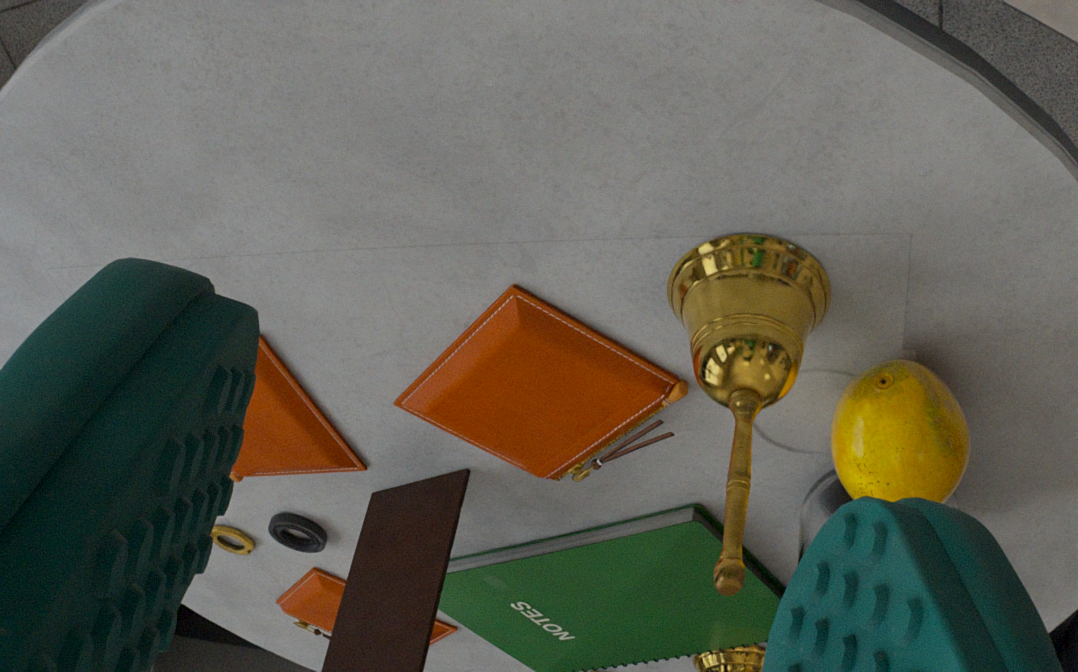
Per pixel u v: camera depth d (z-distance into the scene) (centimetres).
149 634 5.0
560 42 32.4
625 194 36.9
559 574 57.4
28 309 48.7
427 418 49.2
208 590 72.4
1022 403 41.9
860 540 6.3
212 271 43.9
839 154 33.9
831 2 29.5
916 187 34.3
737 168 35.2
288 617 73.1
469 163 37.0
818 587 6.7
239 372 5.8
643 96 33.5
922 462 37.5
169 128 37.6
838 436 39.5
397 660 46.3
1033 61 83.7
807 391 43.7
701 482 50.2
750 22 30.6
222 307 5.7
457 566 59.8
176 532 5.1
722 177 35.6
